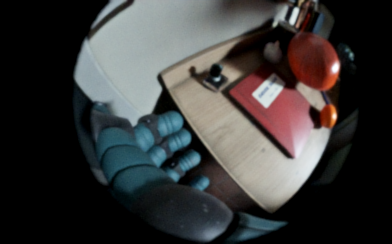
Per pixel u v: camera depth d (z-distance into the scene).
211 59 0.288
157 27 0.155
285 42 0.305
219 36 0.265
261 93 0.260
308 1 0.192
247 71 0.302
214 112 0.250
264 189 0.177
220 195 0.866
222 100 0.263
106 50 0.109
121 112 0.210
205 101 0.260
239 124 0.241
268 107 0.247
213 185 0.916
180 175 0.081
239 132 0.234
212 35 0.250
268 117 0.237
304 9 0.241
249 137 0.230
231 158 0.210
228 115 0.248
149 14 0.125
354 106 0.509
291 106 0.251
